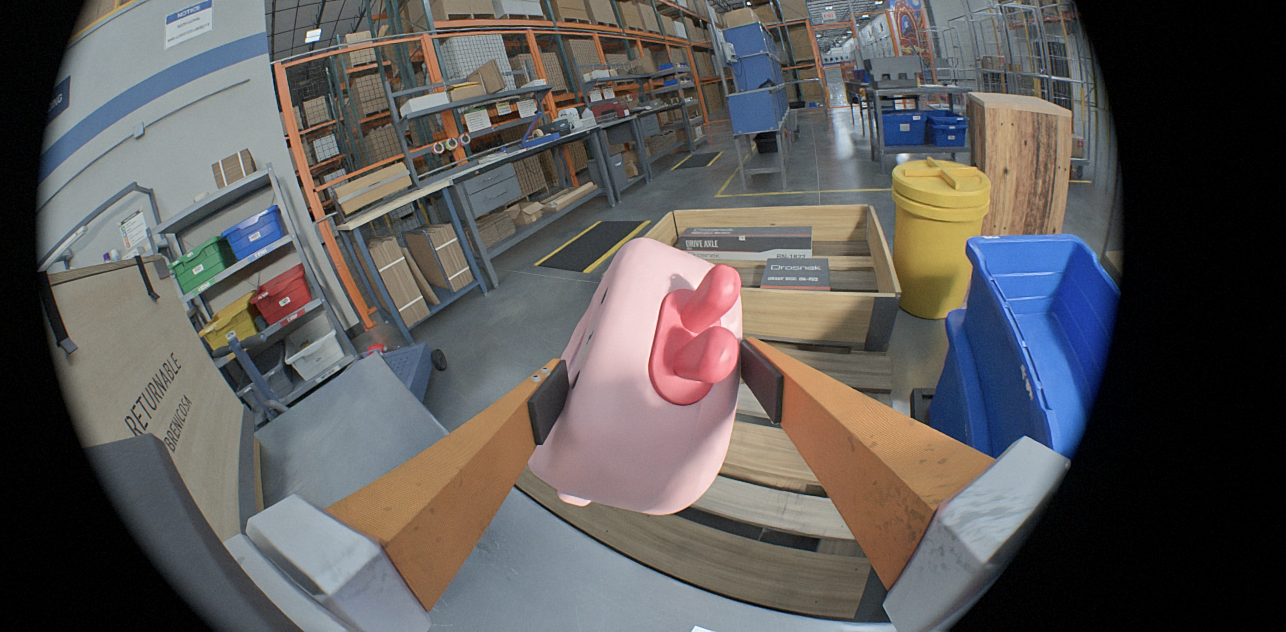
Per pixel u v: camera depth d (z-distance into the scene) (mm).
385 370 650
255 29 1419
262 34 1483
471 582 198
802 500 457
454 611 159
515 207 3302
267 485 292
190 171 1175
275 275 1764
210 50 1135
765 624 97
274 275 1757
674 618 136
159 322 207
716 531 481
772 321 994
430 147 2730
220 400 307
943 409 358
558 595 182
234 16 1225
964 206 584
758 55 2740
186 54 957
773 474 561
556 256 2744
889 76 1897
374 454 400
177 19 771
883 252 892
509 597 181
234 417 325
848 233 1327
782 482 603
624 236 2730
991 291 241
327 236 2120
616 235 2804
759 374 71
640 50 5861
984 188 526
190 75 1039
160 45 711
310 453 393
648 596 166
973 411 212
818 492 518
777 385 59
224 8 1122
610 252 2506
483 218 2971
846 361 759
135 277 167
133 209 746
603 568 206
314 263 2027
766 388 66
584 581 195
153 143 862
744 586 326
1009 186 518
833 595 205
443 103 2535
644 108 4442
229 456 226
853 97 4262
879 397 597
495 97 2930
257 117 1596
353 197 2047
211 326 1002
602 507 633
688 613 137
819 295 850
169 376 178
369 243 1976
